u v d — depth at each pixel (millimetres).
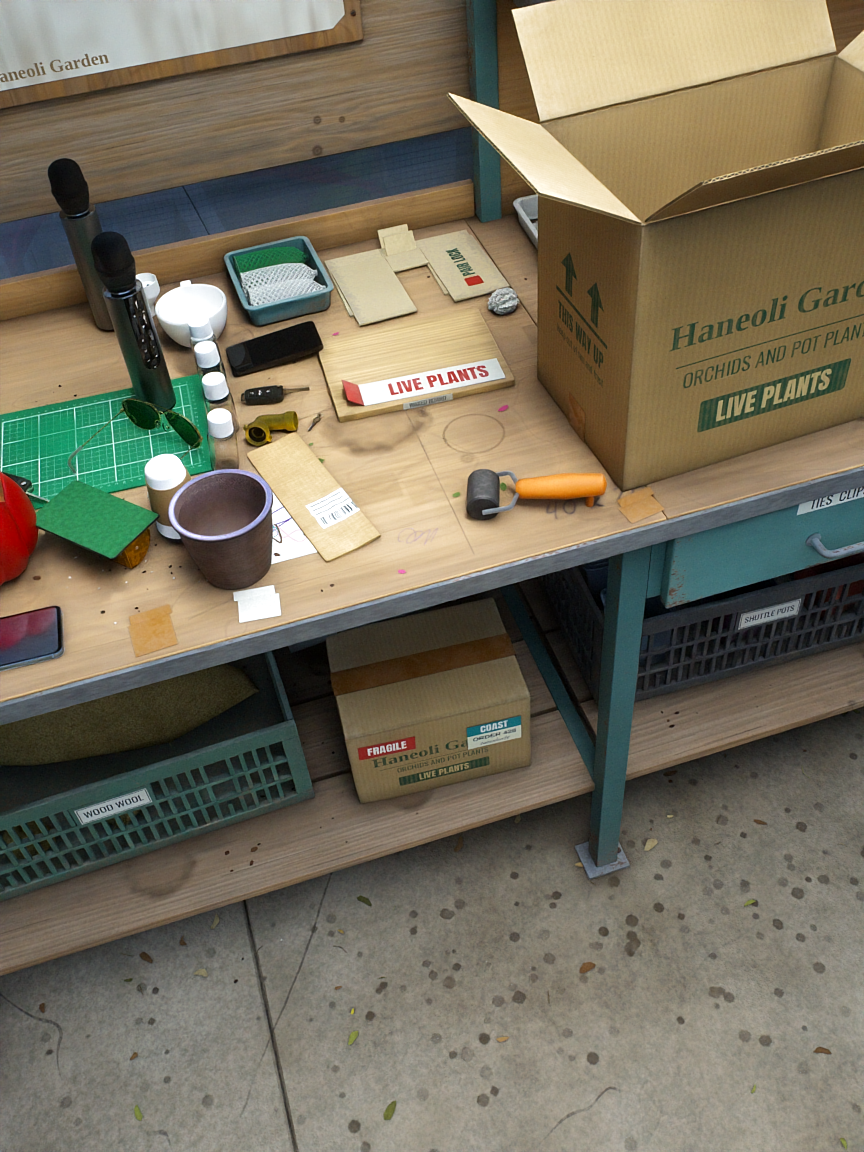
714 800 2063
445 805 1820
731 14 1296
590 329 1289
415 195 1783
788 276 1203
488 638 1801
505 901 1952
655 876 1964
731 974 1834
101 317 1654
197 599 1276
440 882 1986
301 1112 1730
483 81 1658
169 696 1884
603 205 1080
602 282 1218
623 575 1415
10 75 1517
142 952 1931
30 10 1469
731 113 1336
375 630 1834
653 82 1281
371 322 1635
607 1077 1735
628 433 1282
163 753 1922
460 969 1872
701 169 1377
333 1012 1836
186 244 1724
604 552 1315
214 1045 1812
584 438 1414
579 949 1882
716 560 1416
